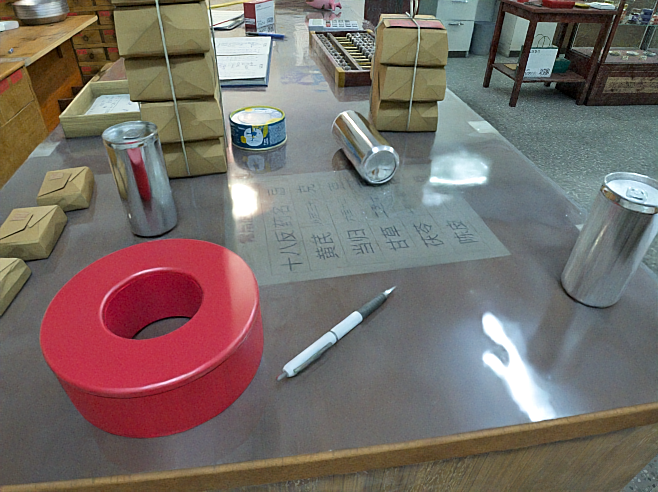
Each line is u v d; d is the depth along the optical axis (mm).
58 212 470
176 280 343
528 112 3493
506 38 4876
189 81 492
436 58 618
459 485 360
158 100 502
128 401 256
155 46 460
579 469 380
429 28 605
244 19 1424
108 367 263
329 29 1269
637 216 322
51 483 260
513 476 365
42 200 487
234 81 869
